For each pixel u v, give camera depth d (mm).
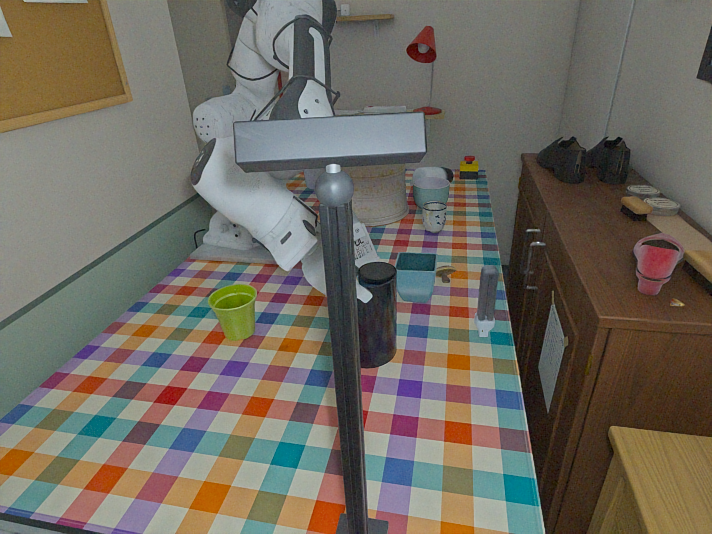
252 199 602
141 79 1087
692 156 1017
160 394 752
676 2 1133
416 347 832
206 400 735
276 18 694
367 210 1322
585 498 891
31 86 795
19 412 729
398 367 786
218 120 1018
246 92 1094
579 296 814
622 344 711
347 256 324
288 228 627
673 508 537
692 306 699
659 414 760
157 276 1189
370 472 603
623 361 725
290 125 283
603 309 702
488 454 620
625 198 1024
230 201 598
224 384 766
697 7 1032
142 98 1094
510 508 551
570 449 840
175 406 726
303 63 620
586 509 905
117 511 569
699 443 616
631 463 593
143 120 1102
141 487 598
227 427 683
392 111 2278
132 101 1060
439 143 2469
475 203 1477
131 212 1078
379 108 2284
